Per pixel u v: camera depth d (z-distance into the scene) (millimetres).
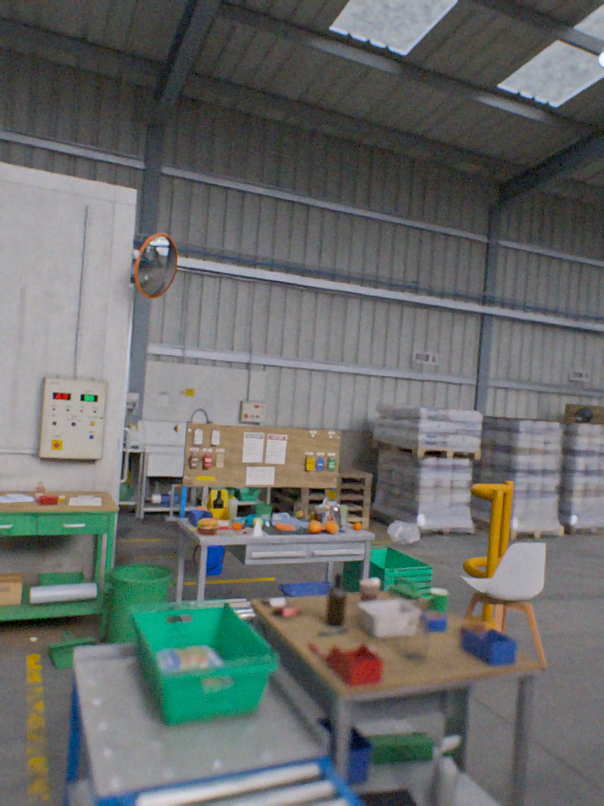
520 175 10145
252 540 3891
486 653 2235
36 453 4446
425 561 6866
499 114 8738
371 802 2355
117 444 4686
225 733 1998
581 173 10442
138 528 7386
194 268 8571
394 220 9920
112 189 4607
